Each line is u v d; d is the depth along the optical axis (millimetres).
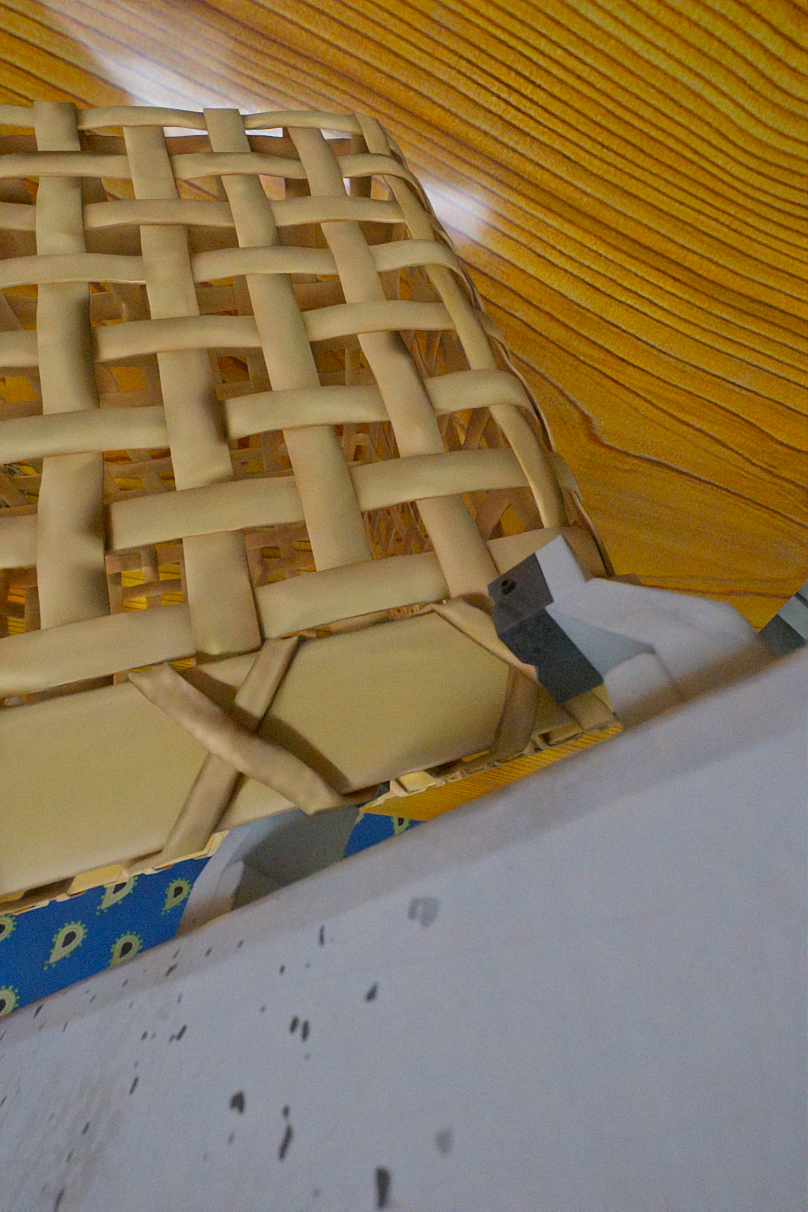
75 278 117
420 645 86
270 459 310
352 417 111
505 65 300
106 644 82
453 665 85
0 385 407
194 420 104
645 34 293
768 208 342
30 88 304
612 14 288
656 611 53
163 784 72
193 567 90
